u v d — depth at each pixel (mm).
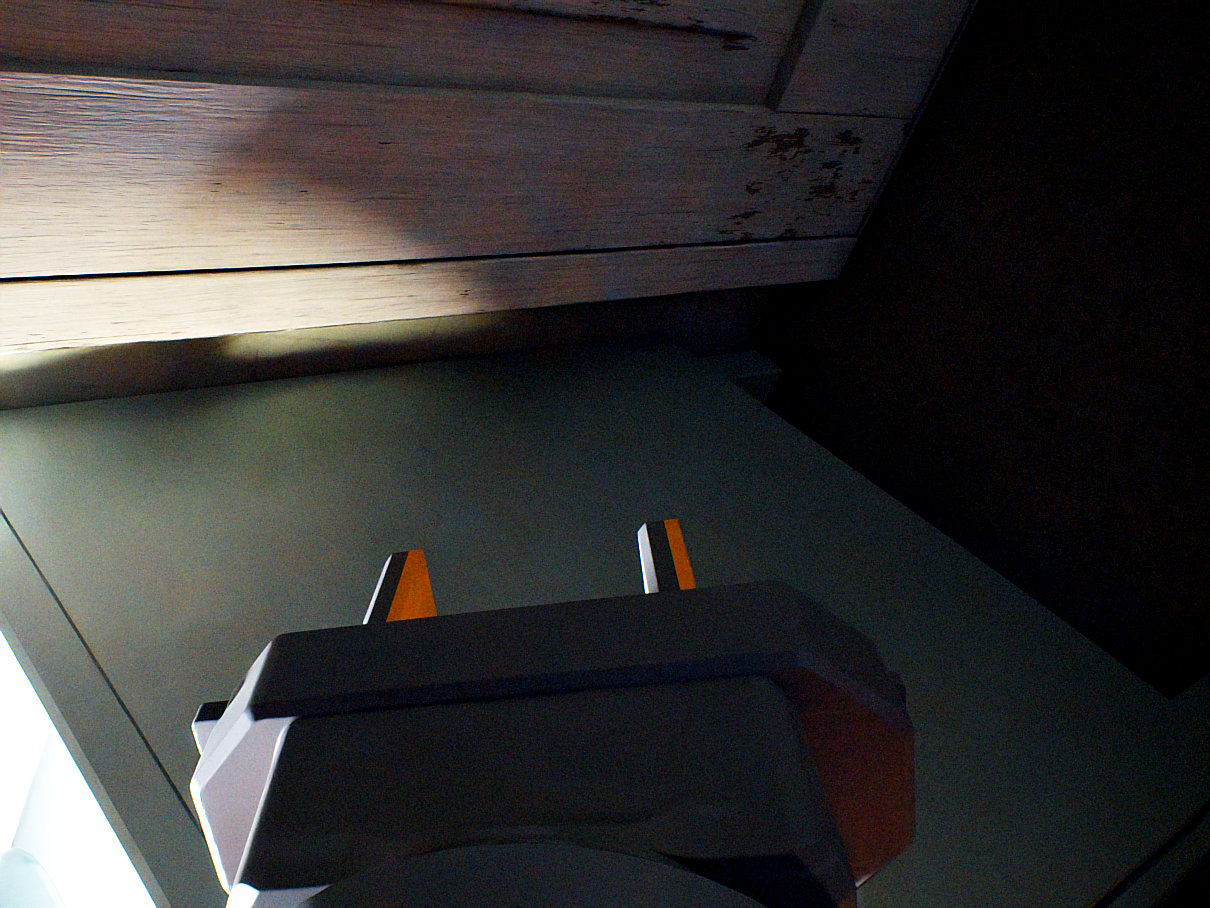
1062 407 1006
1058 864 662
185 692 596
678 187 921
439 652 203
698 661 187
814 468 980
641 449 931
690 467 927
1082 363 988
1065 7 951
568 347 1051
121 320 694
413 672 198
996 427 1053
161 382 819
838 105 978
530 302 901
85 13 591
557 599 741
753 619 194
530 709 187
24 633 587
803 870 151
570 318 1043
